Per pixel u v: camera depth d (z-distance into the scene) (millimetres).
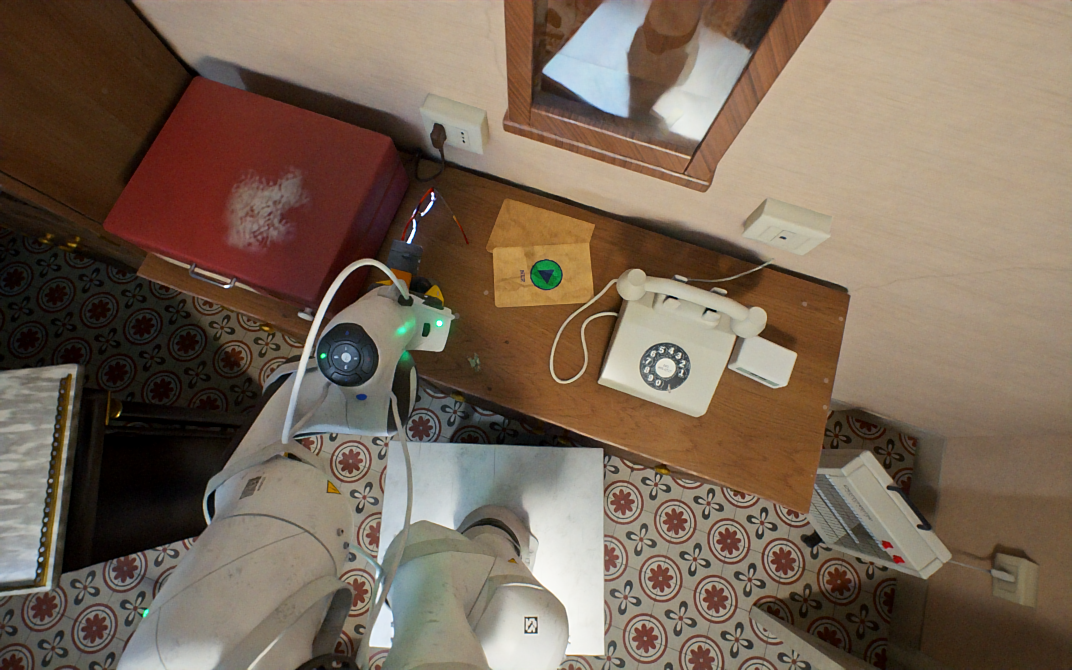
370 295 598
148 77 920
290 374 559
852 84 547
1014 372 1044
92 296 1838
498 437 1715
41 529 761
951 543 1467
